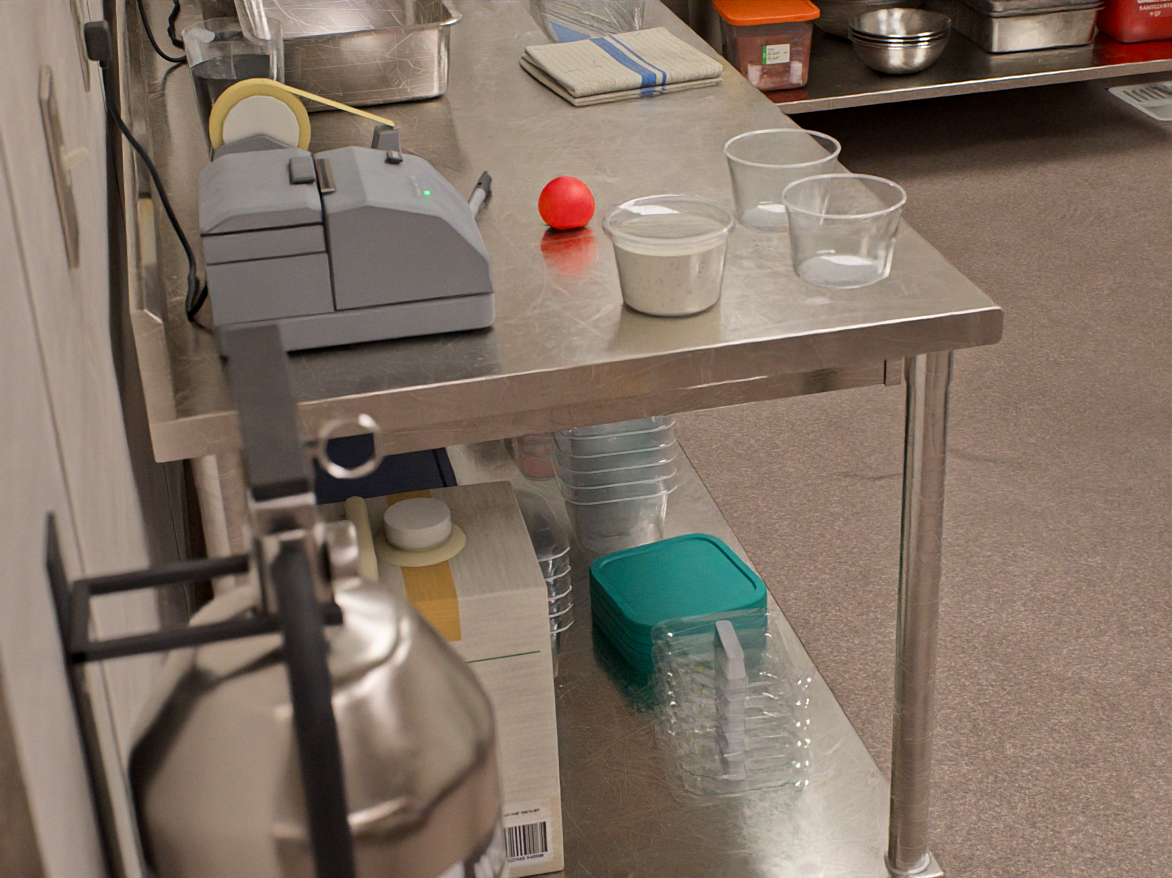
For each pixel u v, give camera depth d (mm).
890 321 1681
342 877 798
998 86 4558
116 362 1586
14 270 854
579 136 2181
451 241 1650
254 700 821
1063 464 3336
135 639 816
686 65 2341
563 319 1715
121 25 2326
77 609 840
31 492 791
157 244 1738
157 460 1577
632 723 2282
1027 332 3839
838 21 4824
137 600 1400
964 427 3478
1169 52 4681
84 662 812
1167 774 2549
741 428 3513
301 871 821
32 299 903
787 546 3125
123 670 1160
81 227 1381
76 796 793
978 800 2517
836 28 4853
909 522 1829
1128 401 3543
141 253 1631
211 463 1620
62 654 820
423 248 1648
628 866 2049
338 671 829
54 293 1055
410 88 2312
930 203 4520
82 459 1082
